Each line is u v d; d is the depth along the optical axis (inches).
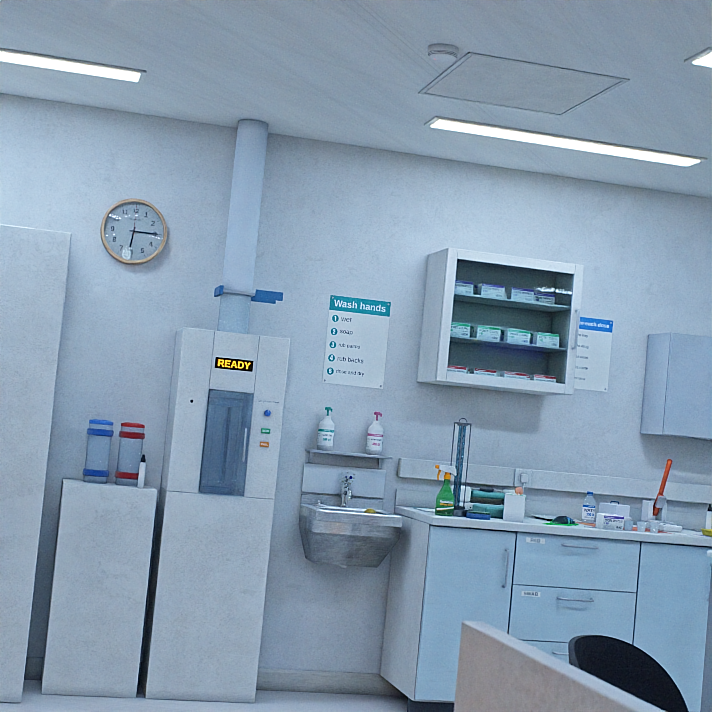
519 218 251.75
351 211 243.70
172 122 236.17
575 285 240.10
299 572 239.05
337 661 240.21
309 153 242.13
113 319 232.45
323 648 239.66
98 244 232.26
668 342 248.14
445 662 220.63
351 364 242.60
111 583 219.27
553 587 225.89
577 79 186.86
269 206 239.97
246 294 229.48
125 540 220.06
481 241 249.72
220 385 224.75
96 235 232.22
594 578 227.66
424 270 246.77
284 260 240.31
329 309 241.94
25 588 208.67
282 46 184.72
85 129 232.38
